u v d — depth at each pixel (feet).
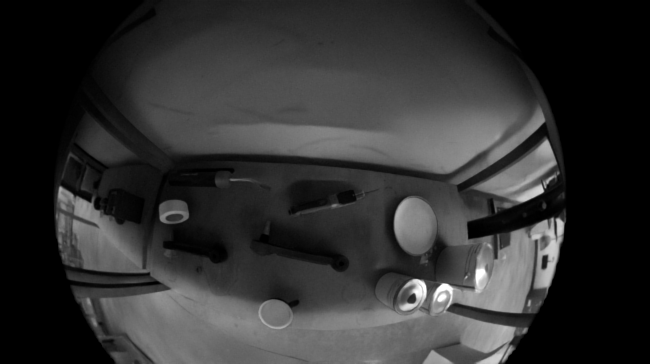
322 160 1.937
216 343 1.443
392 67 0.671
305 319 1.196
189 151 1.799
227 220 1.507
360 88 0.896
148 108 0.867
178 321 1.482
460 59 0.373
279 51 0.664
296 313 1.217
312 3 0.349
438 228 1.407
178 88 0.790
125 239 1.307
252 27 0.477
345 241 1.457
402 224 1.480
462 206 1.572
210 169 1.628
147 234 1.448
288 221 1.517
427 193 1.629
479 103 0.581
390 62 0.640
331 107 1.114
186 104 0.989
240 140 1.604
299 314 1.214
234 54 0.643
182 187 1.626
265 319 1.050
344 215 1.541
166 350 1.076
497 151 0.914
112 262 1.556
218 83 0.854
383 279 1.248
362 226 1.504
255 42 0.584
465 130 0.925
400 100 0.911
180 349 1.211
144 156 1.334
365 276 1.340
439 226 1.489
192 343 1.349
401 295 0.921
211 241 1.426
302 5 0.363
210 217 1.511
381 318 1.175
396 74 0.712
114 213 0.918
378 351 1.454
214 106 1.082
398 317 1.162
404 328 1.574
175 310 1.558
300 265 1.380
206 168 1.712
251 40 0.565
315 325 1.173
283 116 1.249
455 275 0.971
